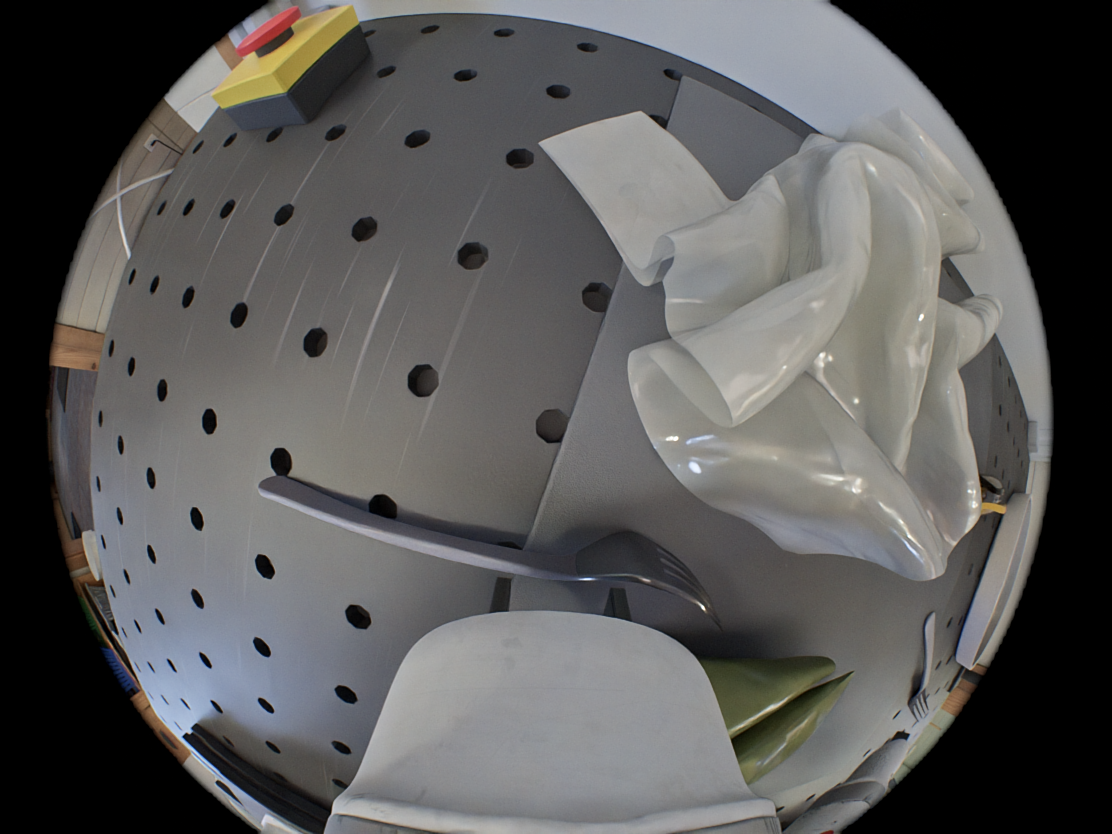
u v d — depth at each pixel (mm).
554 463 139
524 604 137
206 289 133
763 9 77
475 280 141
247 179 134
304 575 136
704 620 141
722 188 143
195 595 134
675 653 69
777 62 116
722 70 144
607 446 139
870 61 61
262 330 135
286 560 135
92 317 616
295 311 136
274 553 135
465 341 140
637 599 139
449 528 140
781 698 99
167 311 131
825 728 147
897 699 157
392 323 139
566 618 73
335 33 97
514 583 137
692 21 113
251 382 135
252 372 135
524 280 142
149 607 126
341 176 137
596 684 55
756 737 94
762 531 142
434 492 139
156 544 129
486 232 141
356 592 137
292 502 122
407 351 139
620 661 61
